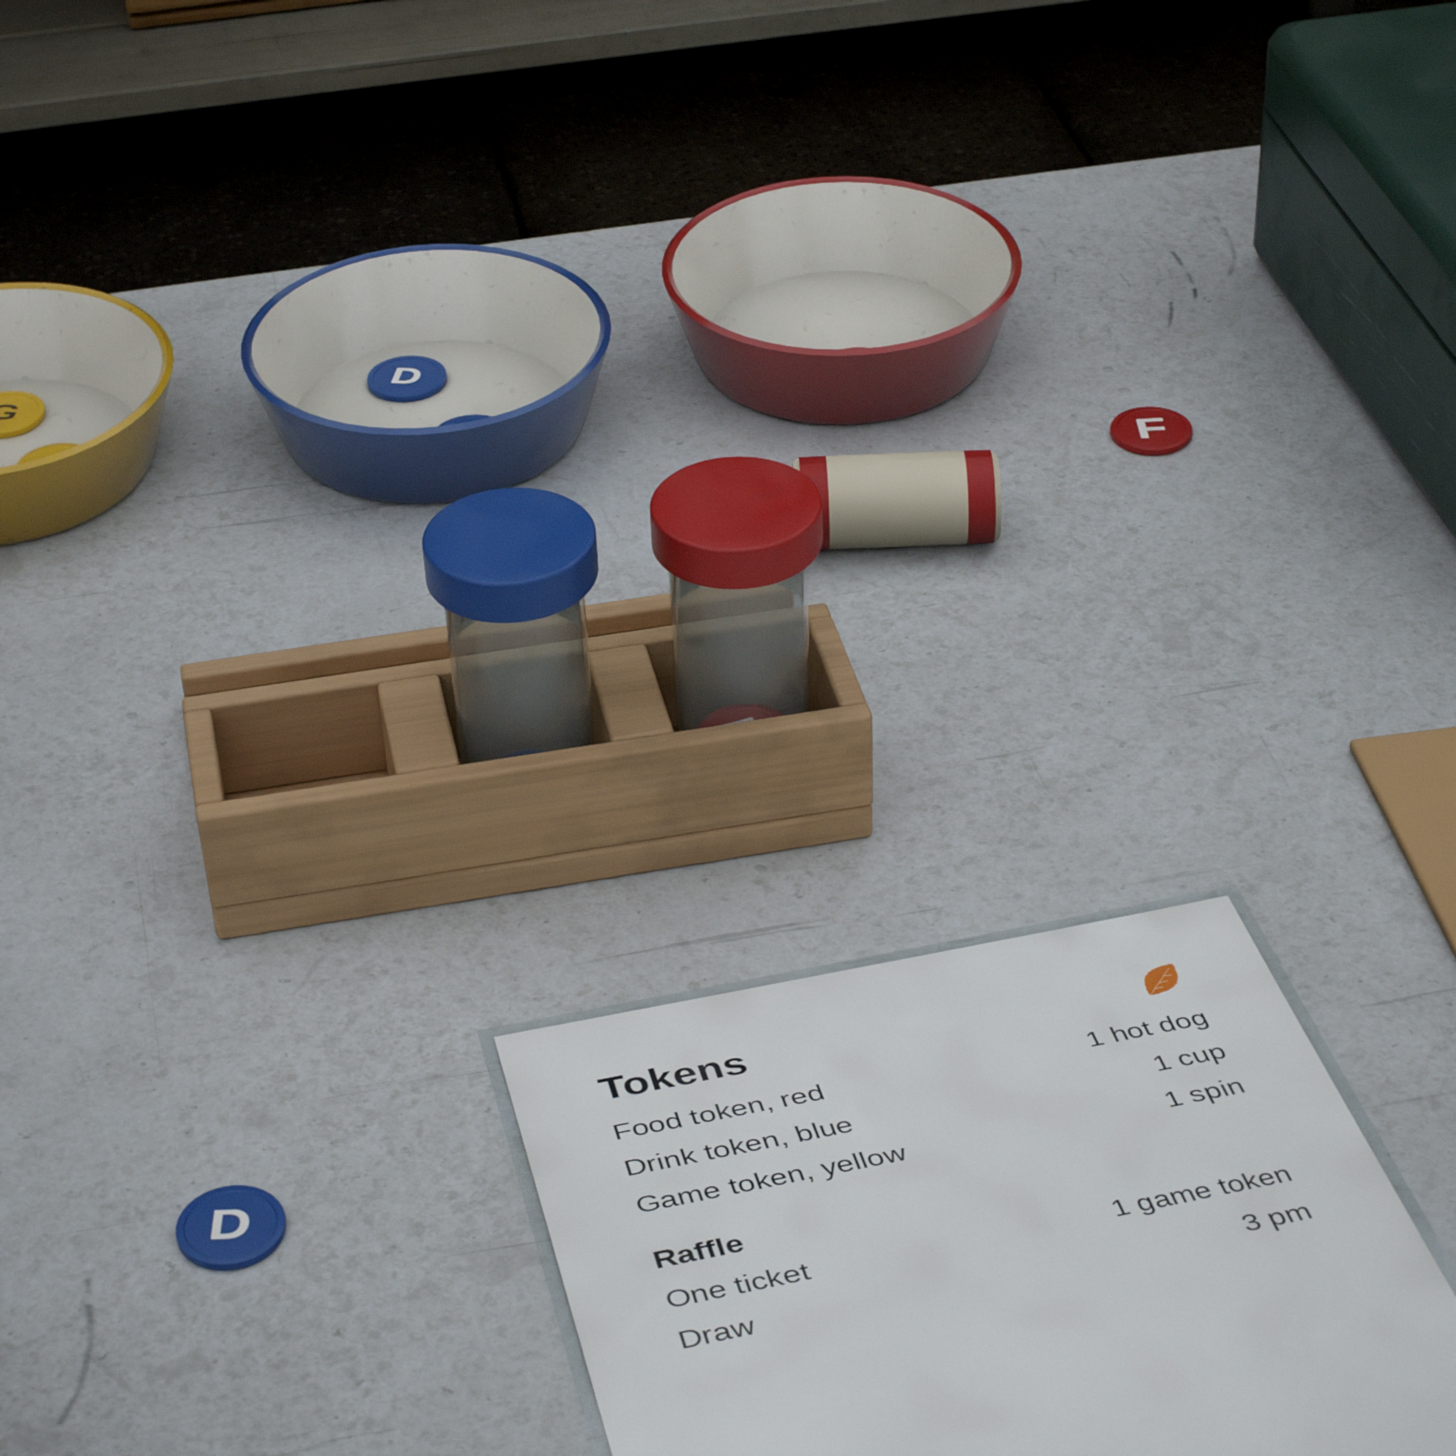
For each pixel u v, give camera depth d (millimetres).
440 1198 830
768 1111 850
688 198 2797
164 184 2847
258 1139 849
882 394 1103
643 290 1195
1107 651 1009
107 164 2881
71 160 2889
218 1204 828
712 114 2922
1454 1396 767
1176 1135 839
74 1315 802
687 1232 817
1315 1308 791
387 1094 861
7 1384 785
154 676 1013
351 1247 818
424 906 920
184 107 2341
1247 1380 773
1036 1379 775
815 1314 794
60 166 2881
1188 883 920
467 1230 821
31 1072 872
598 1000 888
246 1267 813
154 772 975
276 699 928
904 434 1112
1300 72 1117
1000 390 1132
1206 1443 758
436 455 1063
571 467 1101
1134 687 994
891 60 2998
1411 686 990
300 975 900
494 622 874
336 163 2869
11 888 933
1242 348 1150
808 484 900
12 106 2313
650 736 908
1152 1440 759
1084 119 2893
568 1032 877
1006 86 2949
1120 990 884
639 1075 863
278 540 1071
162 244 2761
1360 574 1038
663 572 1050
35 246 2766
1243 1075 856
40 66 2360
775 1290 800
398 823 900
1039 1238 812
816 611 953
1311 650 1006
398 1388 780
